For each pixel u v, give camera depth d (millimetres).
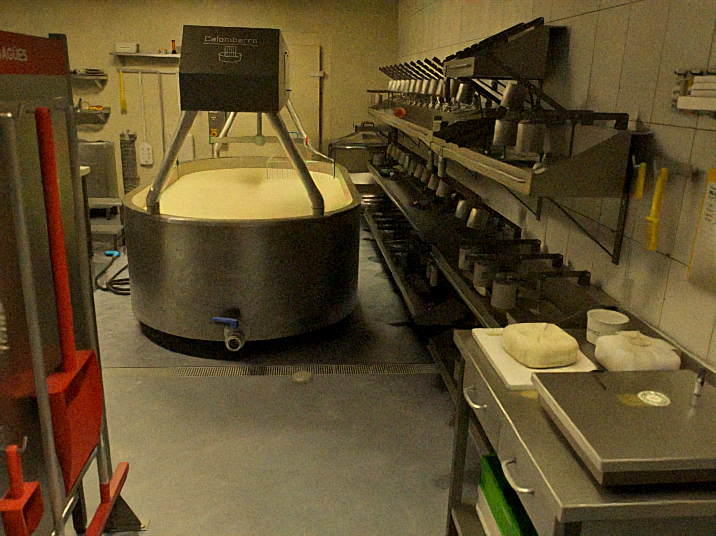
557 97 2750
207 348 3952
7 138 1344
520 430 1495
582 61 2505
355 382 3568
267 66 3365
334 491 2614
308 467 2770
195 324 3745
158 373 3611
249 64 3359
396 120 4854
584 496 1260
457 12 4524
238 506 2503
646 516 1255
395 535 2371
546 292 2665
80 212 1780
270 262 3660
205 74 3308
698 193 1771
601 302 2194
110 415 3140
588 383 1551
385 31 7362
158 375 3592
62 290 1645
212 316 3712
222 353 3888
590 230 2434
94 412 1917
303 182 3660
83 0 6954
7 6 6899
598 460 1240
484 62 2669
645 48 2046
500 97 3540
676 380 1582
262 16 7182
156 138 7477
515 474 1572
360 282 5354
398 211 6302
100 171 7119
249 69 3345
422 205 4673
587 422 1369
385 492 2618
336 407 3288
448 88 3086
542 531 1395
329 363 3798
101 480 2047
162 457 2808
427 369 3767
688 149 1817
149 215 3653
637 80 2094
